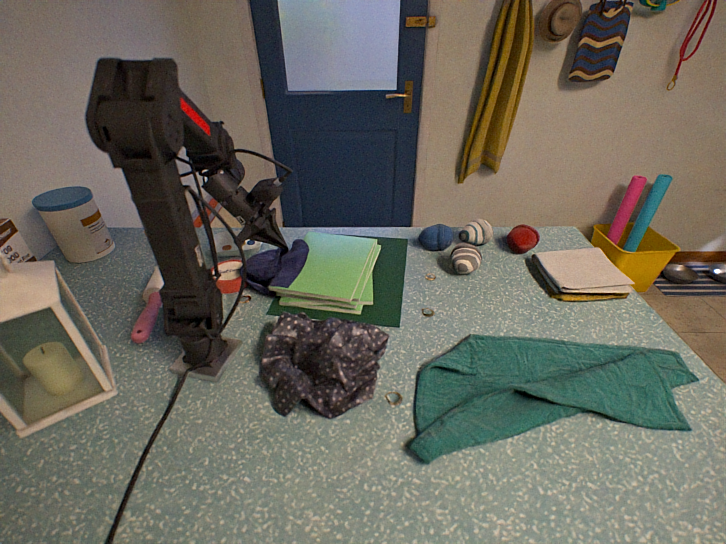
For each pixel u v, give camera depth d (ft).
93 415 1.896
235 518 1.510
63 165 3.366
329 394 1.878
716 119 6.461
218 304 2.007
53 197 2.834
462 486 1.594
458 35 5.797
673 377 1.962
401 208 7.523
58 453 1.744
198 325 2.061
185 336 1.992
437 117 6.476
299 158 6.999
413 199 7.400
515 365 2.095
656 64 6.002
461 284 2.716
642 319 2.404
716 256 7.960
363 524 1.485
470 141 6.437
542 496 1.563
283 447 1.740
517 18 5.396
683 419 1.823
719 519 1.505
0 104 2.827
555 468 1.654
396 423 1.829
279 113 6.526
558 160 6.877
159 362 2.163
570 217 7.532
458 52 5.924
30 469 1.690
